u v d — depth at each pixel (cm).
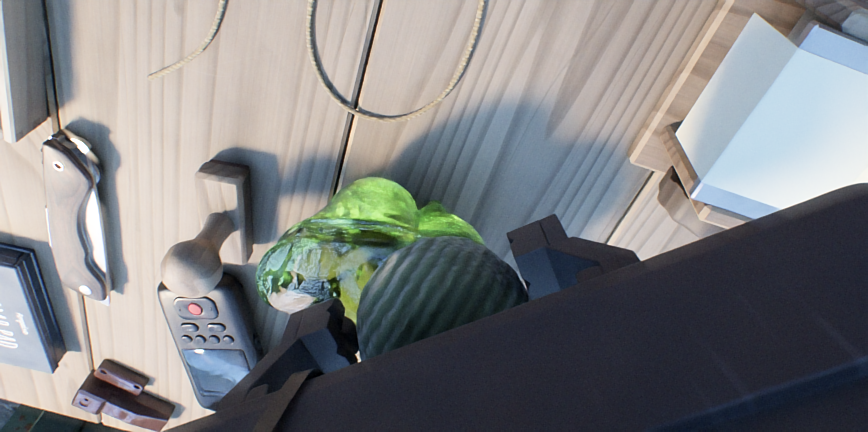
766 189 19.5
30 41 25.5
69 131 29.4
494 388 8.9
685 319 8.5
